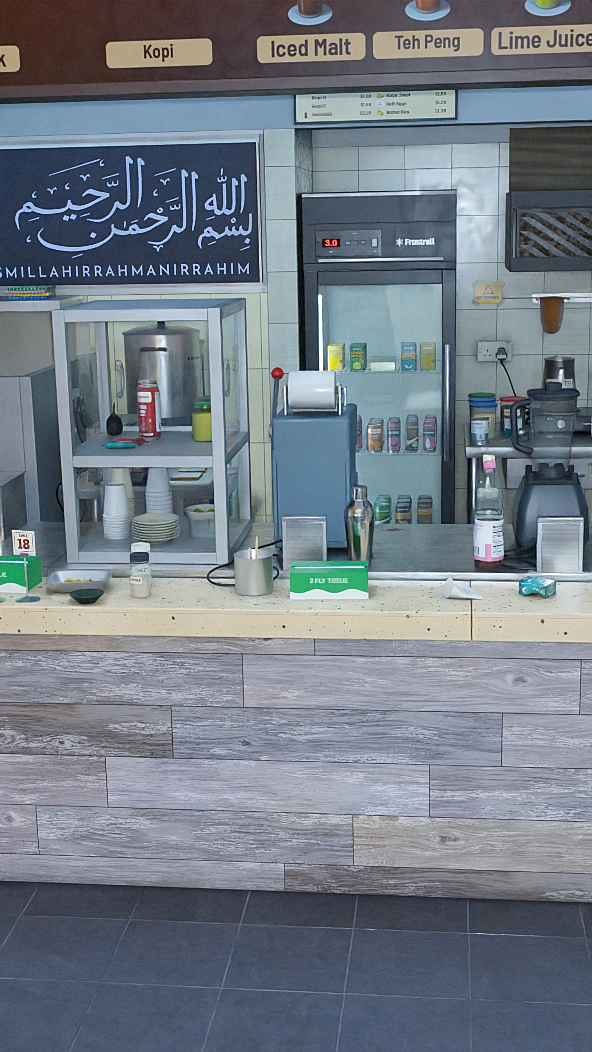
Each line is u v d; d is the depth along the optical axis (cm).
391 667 344.8
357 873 359.3
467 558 367.7
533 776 347.2
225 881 364.3
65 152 518.2
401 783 351.9
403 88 316.4
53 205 523.5
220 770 356.9
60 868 369.1
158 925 346.9
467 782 349.7
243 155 510.9
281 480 374.1
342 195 512.0
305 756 353.2
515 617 323.5
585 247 519.8
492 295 575.0
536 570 351.5
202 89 314.9
